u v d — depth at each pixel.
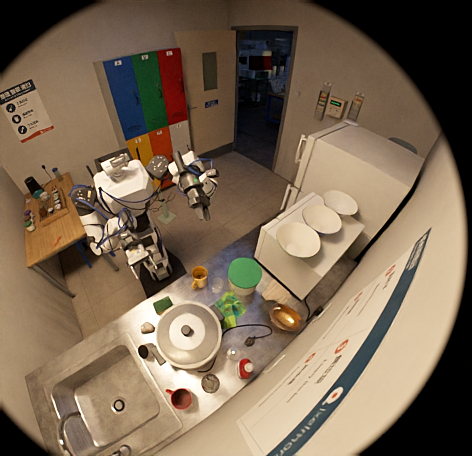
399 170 0.782
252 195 2.900
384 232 0.922
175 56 1.859
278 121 4.333
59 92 1.746
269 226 0.951
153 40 1.932
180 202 2.886
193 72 2.343
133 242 0.822
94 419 0.791
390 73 1.257
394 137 1.560
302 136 1.069
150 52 1.693
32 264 1.463
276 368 0.571
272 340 0.869
